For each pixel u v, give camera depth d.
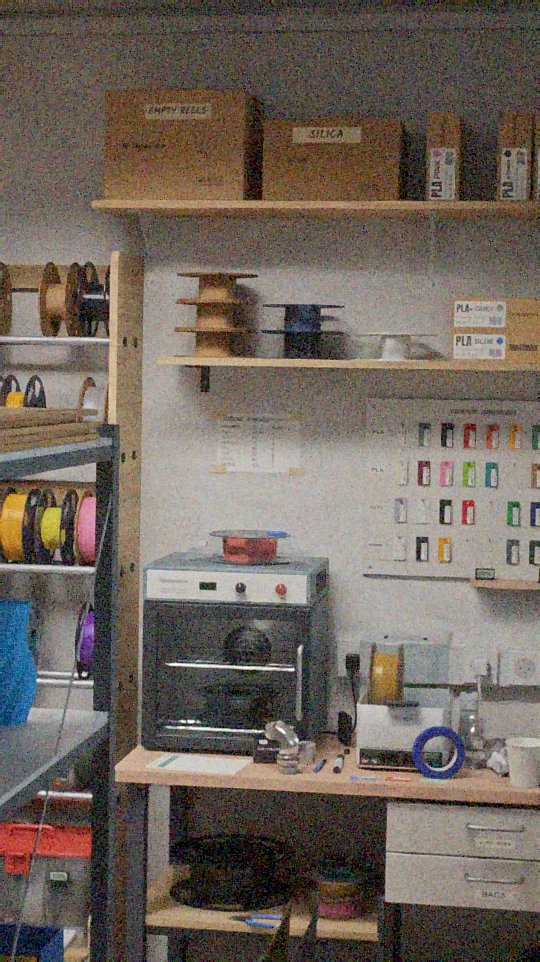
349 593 4.400
